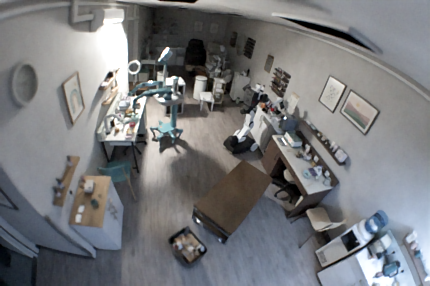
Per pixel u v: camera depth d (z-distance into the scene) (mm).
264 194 3007
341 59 2157
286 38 3435
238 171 2730
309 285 1750
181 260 1692
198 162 3319
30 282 721
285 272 1922
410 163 1219
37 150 843
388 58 1095
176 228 2228
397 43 542
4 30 268
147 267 1691
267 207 2796
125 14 2616
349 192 2091
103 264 1517
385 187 1531
